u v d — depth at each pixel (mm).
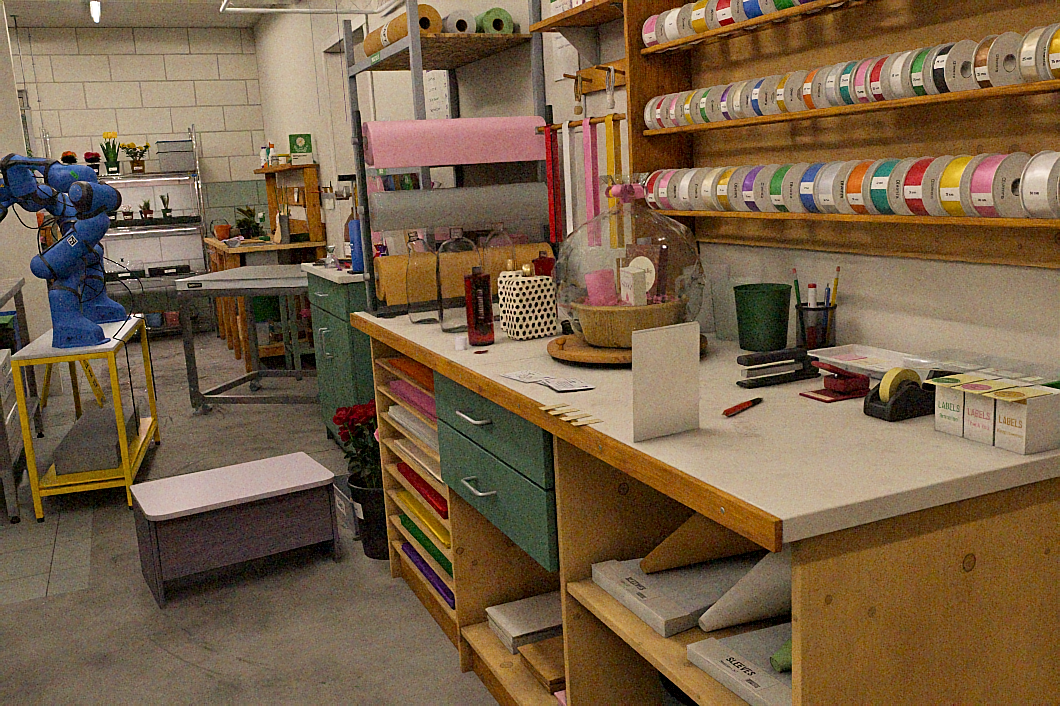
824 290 2029
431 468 2635
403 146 2789
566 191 2726
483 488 2090
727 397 1629
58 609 3034
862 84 1638
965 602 1236
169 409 5753
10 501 3848
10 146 6025
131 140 8377
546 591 2562
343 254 6309
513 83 3402
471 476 2126
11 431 4050
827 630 1148
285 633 2781
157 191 8522
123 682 2555
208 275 5606
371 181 4539
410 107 4564
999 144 1568
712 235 2356
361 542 3450
